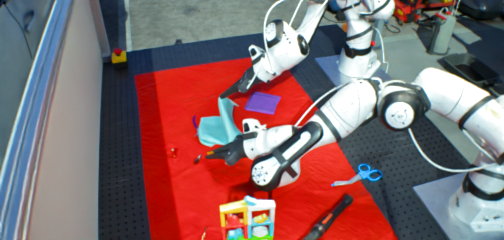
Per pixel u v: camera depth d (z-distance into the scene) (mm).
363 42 1672
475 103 938
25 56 1734
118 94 1689
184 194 1261
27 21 1856
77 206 967
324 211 1210
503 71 3291
